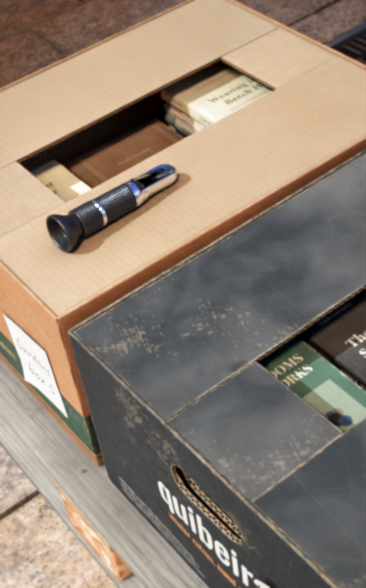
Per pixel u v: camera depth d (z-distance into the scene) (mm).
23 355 1074
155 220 989
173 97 1223
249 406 802
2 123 1150
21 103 1177
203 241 968
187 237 964
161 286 917
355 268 905
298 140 1058
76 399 991
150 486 923
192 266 932
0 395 1180
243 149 1058
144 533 1018
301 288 894
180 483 841
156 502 936
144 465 900
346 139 1050
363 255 916
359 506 722
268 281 905
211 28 1254
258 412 797
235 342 855
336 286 891
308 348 897
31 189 1051
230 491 746
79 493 1064
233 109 1182
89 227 961
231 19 1265
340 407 844
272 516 724
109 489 1063
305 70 1159
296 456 761
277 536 713
